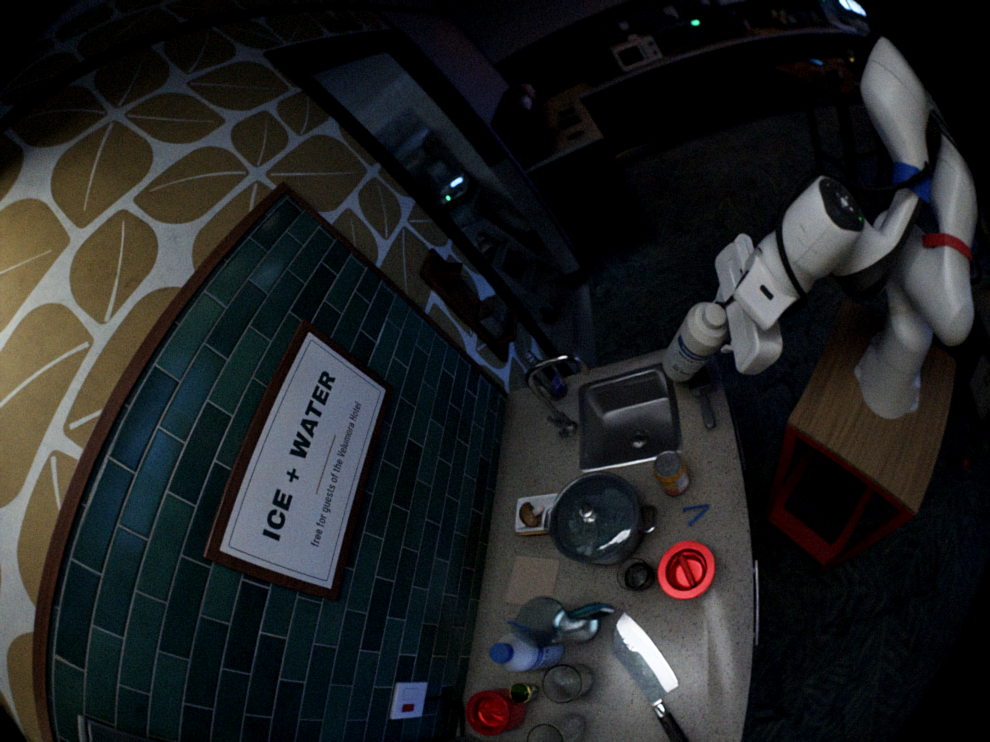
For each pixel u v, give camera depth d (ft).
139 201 1.300
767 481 3.898
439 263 3.347
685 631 1.680
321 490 1.886
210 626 1.202
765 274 1.071
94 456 0.993
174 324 1.433
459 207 9.475
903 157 0.395
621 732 1.490
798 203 0.796
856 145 4.181
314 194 2.388
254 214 1.887
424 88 5.330
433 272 3.249
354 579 1.930
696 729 1.228
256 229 1.910
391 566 2.169
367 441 2.232
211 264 1.623
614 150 10.608
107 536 0.963
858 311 1.662
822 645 2.186
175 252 1.491
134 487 1.131
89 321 1.076
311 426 1.939
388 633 1.979
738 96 6.855
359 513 2.101
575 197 7.510
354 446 2.144
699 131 8.639
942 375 0.933
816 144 4.378
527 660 1.766
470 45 8.325
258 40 2.011
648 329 6.661
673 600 1.850
